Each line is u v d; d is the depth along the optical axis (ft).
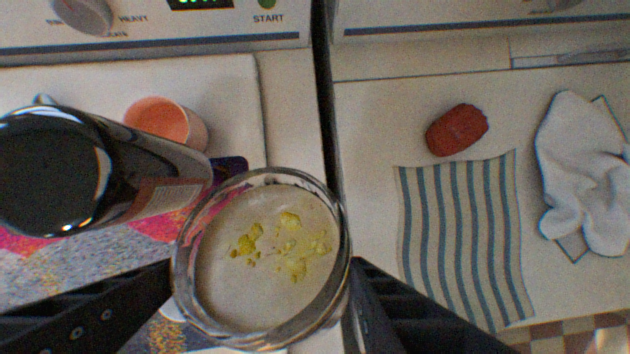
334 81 1.188
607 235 1.189
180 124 1.032
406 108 1.215
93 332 0.217
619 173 1.205
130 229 1.030
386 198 1.206
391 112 1.208
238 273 0.350
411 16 1.078
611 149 1.190
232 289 0.336
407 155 1.215
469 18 1.127
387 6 1.016
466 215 1.239
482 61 1.248
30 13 0.868
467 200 1.239
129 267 1.029
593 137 1.164
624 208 1.230
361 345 1.198
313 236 0.368
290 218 0.391
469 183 1.240
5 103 0.993
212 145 1.061
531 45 1.271
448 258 1.231
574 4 1.040
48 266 1.003
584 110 1.165
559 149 1.258
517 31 1.247
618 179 1.196
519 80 1.265
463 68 1.240
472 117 1.080
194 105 1.054
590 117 1.152
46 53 1.030
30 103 1.001
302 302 0.311
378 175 1.203
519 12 1.129
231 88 1.067
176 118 1.012
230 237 0.391
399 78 1.217
